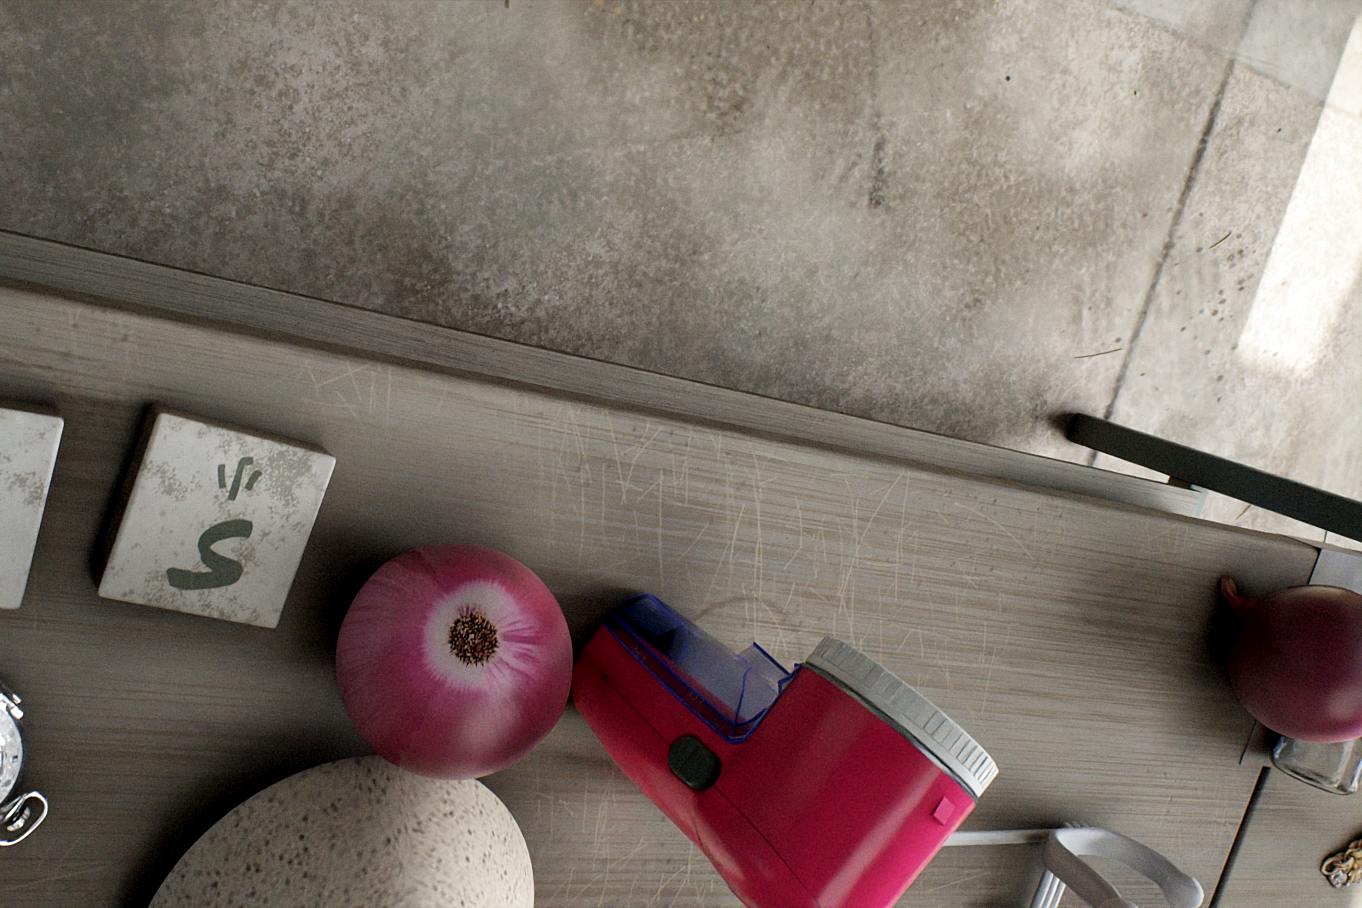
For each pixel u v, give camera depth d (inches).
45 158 43.59
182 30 44.38
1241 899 27.56
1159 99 63.86
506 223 51.11
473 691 14.98
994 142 60.22
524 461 17.73
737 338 56.97
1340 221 71.69
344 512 16.82
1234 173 67.31
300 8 45.83
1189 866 26.49
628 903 20.47
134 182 44.95
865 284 59.15
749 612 20.03
